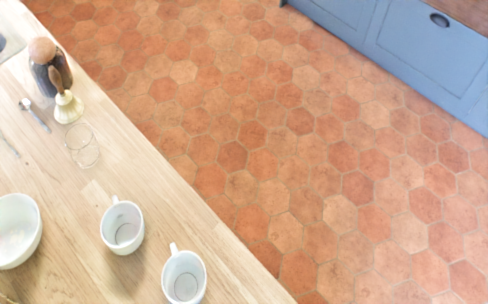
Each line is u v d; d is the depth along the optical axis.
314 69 2.413
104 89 2.331
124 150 1.056
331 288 1.725
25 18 1.337
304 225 1.879
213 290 0.864
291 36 2.567
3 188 0.997
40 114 1.121
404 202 1.942
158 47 2.516
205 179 2.012
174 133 2.163
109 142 1.070
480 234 1.854
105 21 2.648
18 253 0.897
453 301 1.695
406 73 2.221
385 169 2.040
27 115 1.119
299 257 1.798
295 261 1.788
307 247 1.823
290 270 1.767
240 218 1.899
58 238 0.927
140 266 0.892
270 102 2.277
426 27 2.002
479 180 2.005
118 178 1.011
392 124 2.192
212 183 1.999
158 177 1.013
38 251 0.911
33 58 1.062
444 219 1.894
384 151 2.099
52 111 1.126
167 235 0.930
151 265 0.893
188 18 2.662
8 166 1.031
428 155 2.085
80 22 2.643
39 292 0.862
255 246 1.826
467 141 2.131
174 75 2.389
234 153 2.094
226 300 0.853
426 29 2.007
